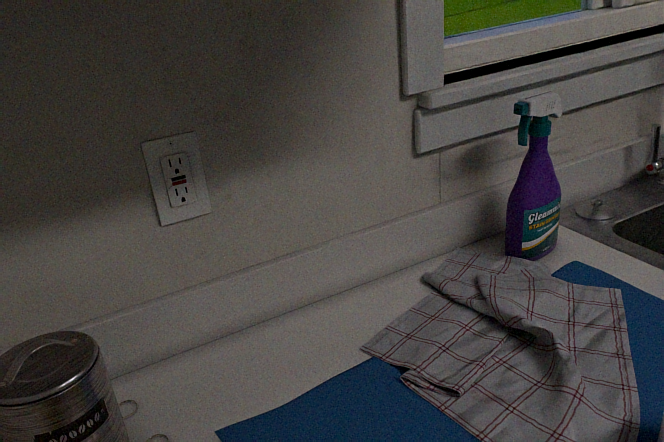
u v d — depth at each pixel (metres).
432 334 0.790
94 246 0.720
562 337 0.767
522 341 0.766
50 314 0.725
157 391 0.746
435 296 0.879
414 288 0.906
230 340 0.829
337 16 0.767
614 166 1.133
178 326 0.794
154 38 0.669
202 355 0.804
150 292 0.778
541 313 0.808
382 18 0.800
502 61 1.004
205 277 0.810
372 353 0.771
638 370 0.703
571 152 1.089
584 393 0.652
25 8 0.600
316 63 0.776
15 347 0.612
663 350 0.730
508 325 0.772
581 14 1.096
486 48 0.981
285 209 0.833
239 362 0.783
